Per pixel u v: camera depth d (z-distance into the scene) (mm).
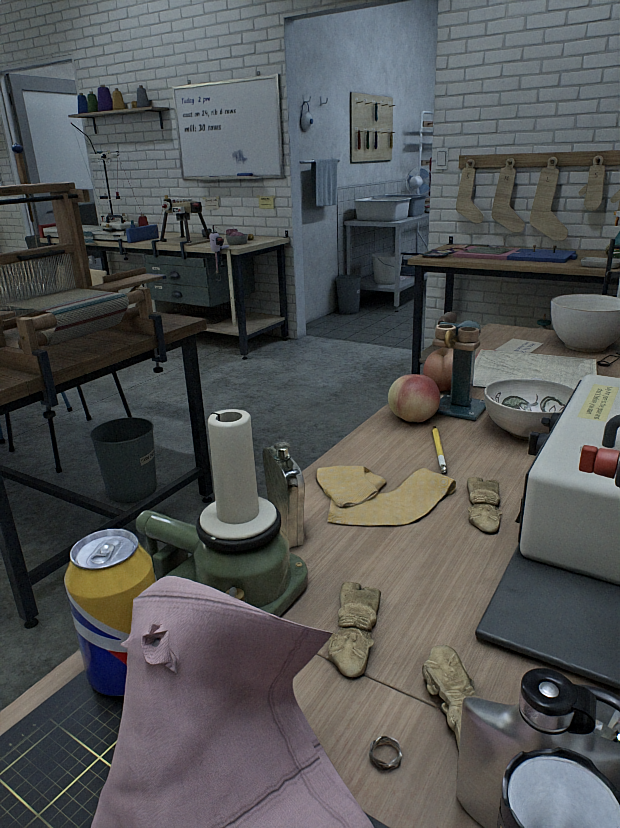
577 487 560
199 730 350
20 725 468
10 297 1793
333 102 4675
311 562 648
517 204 3380
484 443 896
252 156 4150
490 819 379
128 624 457
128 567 451
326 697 486
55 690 502
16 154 1803
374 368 3841
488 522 688
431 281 3804
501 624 535
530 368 1180
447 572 625
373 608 561
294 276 4329
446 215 3608
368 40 4951
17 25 4887
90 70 4652
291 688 422
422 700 482
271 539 561
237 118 4108
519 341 1358
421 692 487
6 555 1683
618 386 769
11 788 420
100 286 1988
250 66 3941
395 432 941
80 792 416
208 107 4197
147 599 355
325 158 4720
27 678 1614
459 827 389
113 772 343
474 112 3330
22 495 2512
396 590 602
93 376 1818
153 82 4384
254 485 546
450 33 3259
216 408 3316
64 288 1942
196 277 4030
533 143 3233
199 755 348
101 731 460
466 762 381
